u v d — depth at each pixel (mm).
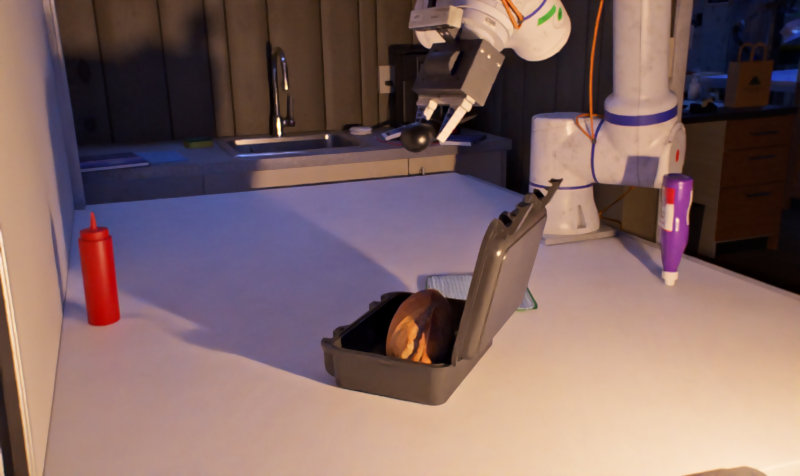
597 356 1232
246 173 2625
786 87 5630
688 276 1612
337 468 933
